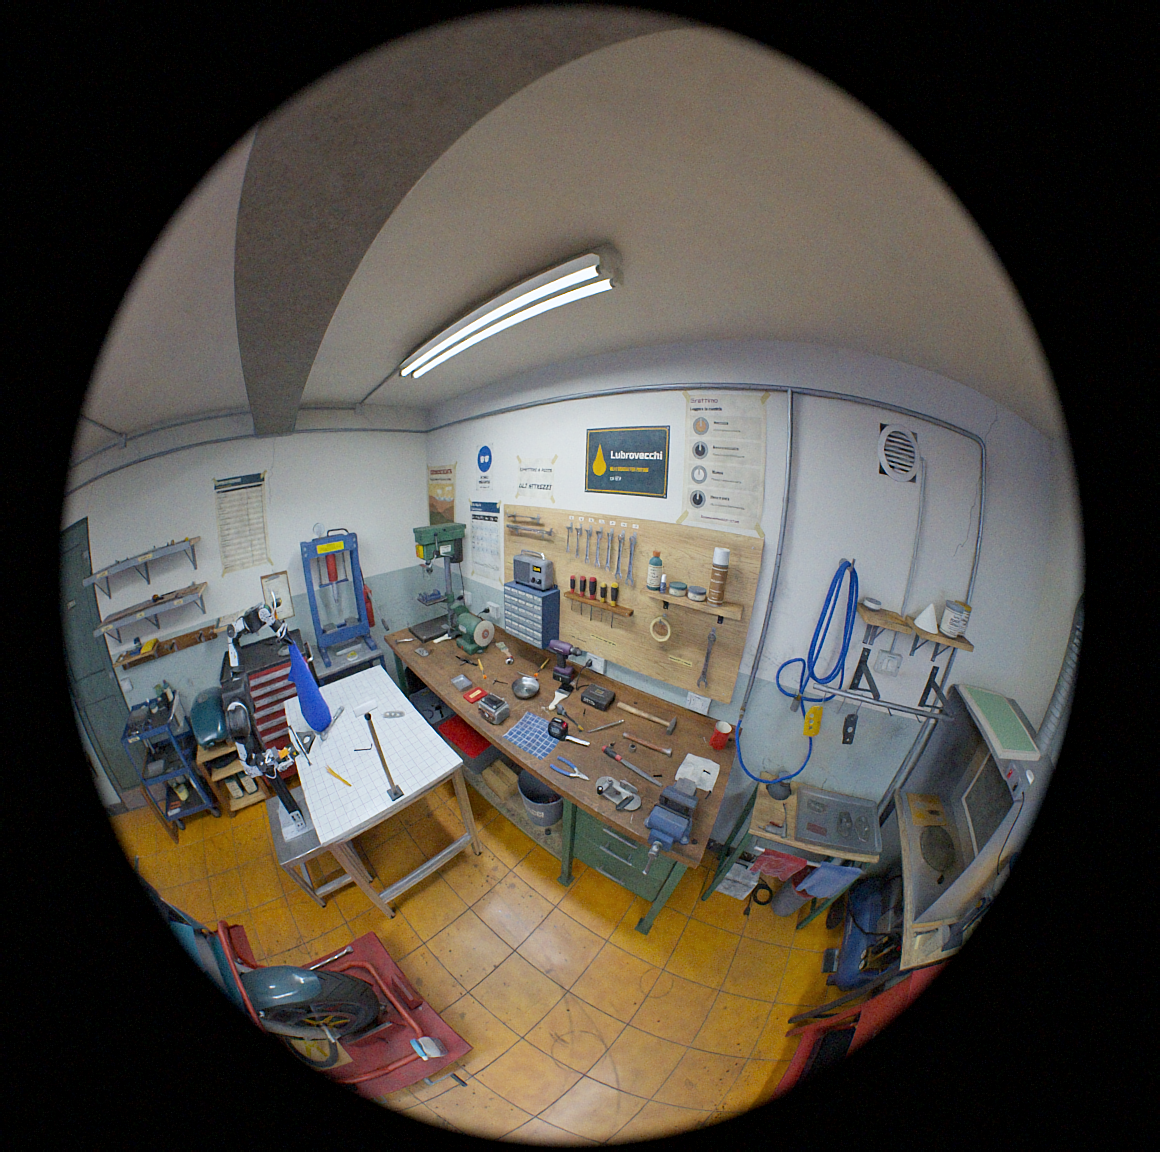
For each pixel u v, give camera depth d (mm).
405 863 1227
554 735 1259
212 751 864
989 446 322
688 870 1310
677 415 1195
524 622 1778
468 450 2083
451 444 2206
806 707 1037
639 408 1292
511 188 365
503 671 1738
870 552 808
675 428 1214
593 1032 474
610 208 430
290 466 1537
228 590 1248
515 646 2022
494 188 358
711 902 1084
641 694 1536
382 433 2096
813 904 764
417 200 341
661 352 1167
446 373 1565
